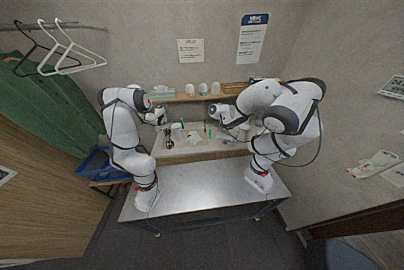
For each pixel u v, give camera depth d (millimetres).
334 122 689
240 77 1032
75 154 868
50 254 883
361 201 605
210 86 1059
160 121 872
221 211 1351
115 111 420
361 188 600
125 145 474
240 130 1000
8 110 564
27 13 658
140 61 871
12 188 736
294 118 298
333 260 824
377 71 512
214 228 1229
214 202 711
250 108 447
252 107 434
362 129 576
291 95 318
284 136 413
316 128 338
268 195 730
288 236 1155
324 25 692
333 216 743
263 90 363
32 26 526
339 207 705
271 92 359
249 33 824
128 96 461
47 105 717
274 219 1270
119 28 739
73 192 1081
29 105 631
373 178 555
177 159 1051
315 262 902
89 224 1201
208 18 751
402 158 470
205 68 951
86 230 1165
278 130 335
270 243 1121
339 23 624
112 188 1554
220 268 1009
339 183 694
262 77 965
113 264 1054
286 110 302
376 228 650
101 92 454
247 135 1154
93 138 1014
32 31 708
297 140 380
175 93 998
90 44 776
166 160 1044
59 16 678
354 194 630
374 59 517
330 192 747
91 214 1232
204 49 862
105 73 901
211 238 1167
